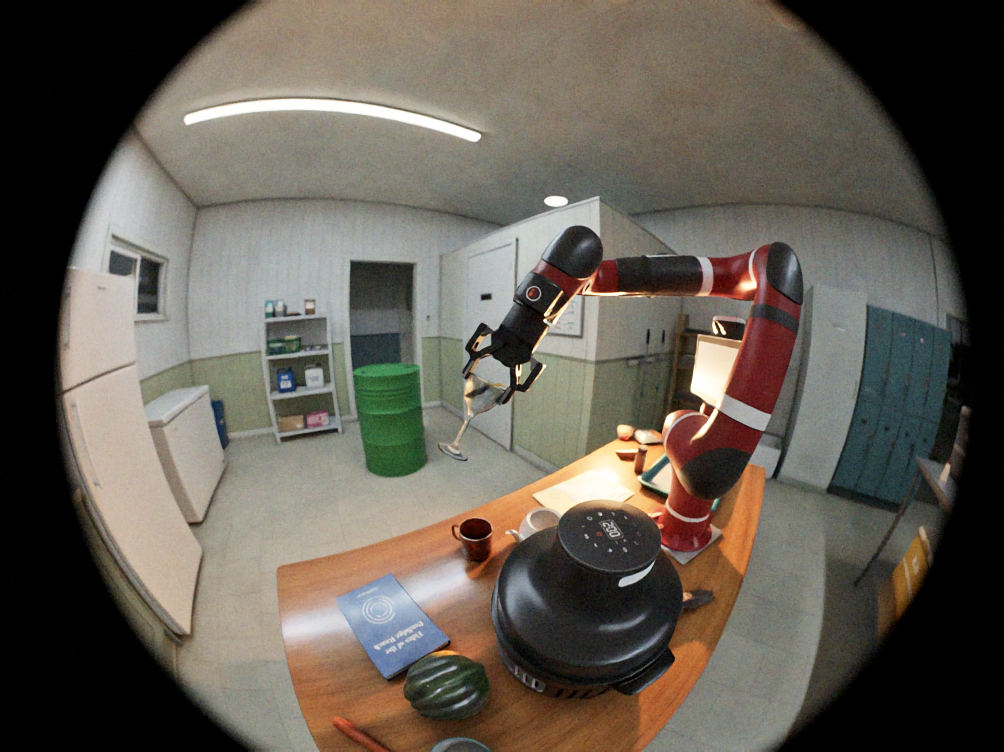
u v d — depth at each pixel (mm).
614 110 1222
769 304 305
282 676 335
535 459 2416
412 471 2178
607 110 1238
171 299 1165
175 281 1189
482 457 2539
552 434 2227
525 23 552
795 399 1840
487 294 2700
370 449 2038
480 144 1807
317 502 1579
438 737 142
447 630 374
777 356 300
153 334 905
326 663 224
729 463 351
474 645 346
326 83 728
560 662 191
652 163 1813
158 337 992
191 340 1629
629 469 1010
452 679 214
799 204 1412
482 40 676
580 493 861
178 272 1217
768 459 1811
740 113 786
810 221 1374
